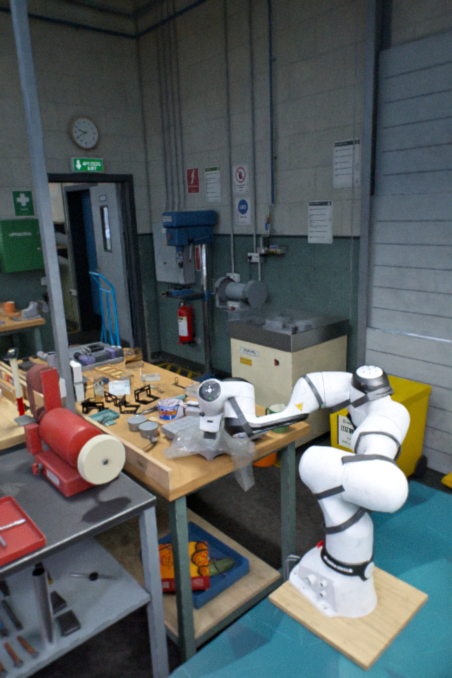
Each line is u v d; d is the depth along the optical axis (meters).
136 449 1.723
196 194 4.806
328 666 1.081
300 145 3.756
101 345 3.318
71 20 4.590
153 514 1.566
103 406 2.204
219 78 4.268
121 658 1.981
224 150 4.393
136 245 5.415
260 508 2.925
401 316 3.275
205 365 4.941
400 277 3.227
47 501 1.558
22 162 4.512
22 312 4.151
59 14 4.513
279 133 3.887
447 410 3.101
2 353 4.672
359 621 1.173
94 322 7.573
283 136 3.862
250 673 1.072
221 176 4.487
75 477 1.580
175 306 5.453
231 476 3.287
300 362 3.381
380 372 1.380
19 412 2.020
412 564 1.372
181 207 4.945
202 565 2.022
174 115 4.828
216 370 5.109
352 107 3.366
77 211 7.126
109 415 2.191
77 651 2.021
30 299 4.761
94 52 4.777
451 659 1.085
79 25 4.553
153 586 1.615
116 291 5.861
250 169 4.198
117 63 4.944
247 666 1.089
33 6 4.361
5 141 4.390
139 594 1.616
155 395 2.413
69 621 1.502
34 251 4.565
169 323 5.611
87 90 4.792
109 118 4.983
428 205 2.995
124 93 5.044
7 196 4.475
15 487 1.646
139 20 4.958
